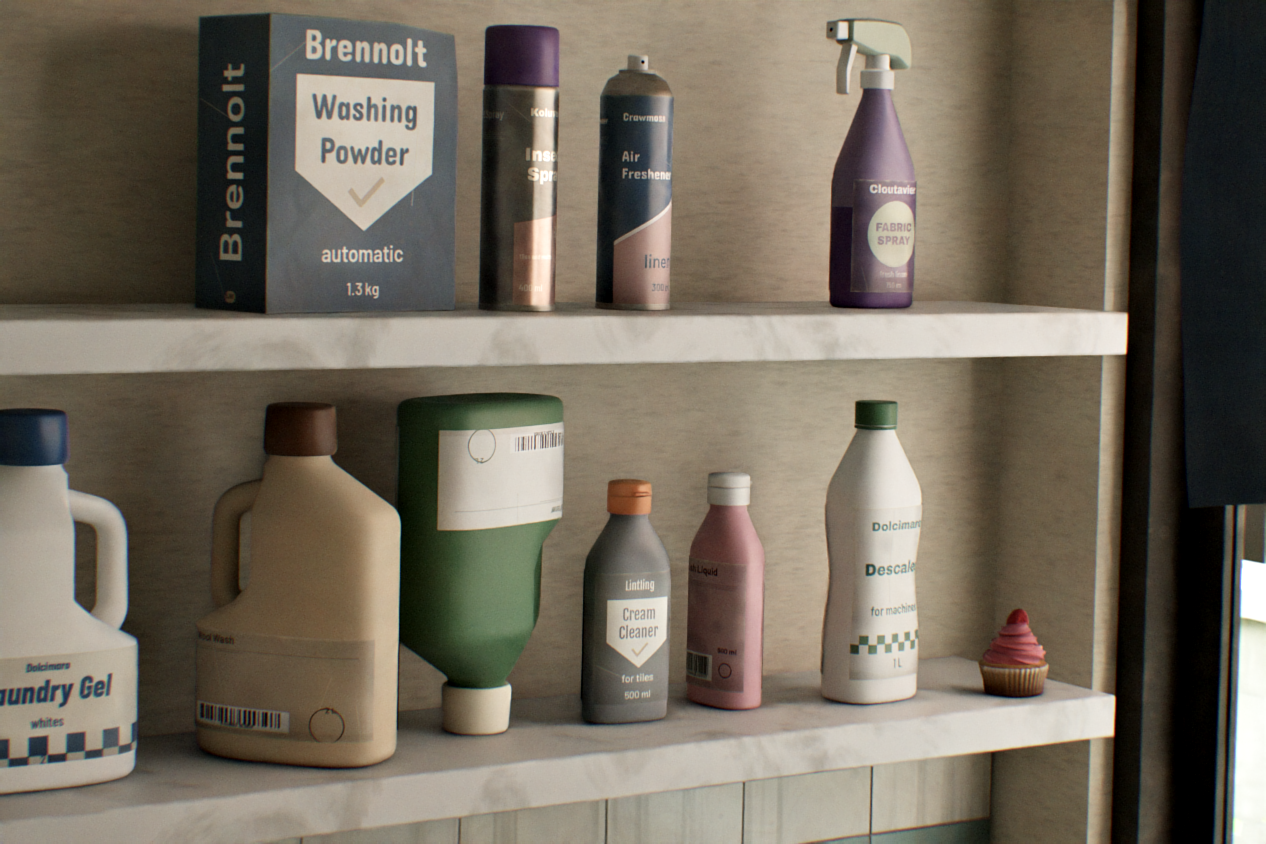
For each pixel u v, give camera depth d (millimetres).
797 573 2627
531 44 2224
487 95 2239
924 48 2678
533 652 2464
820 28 2605
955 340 2401
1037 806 2720
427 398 2276
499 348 2139
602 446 2493
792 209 2599
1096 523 2643
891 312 2389
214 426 2275
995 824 2775
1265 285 1368
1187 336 1399
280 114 2093
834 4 2613
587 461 2485
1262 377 1377
